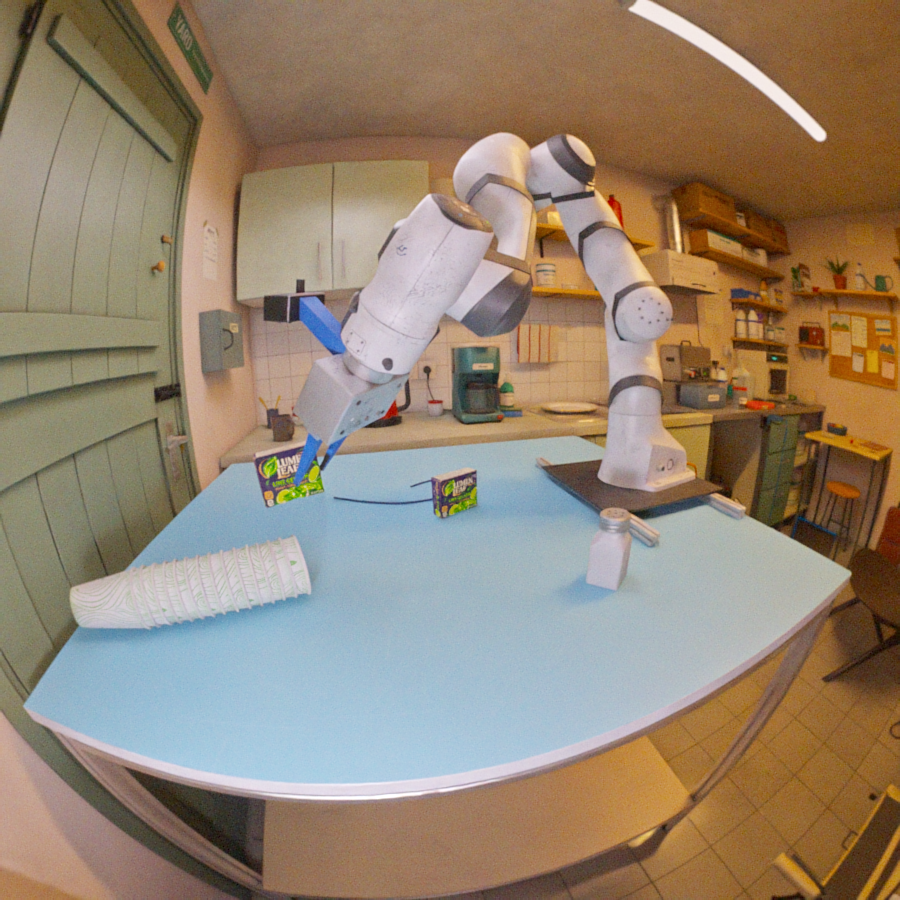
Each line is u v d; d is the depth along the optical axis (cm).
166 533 63.0
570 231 68.9
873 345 141.7
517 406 198.1
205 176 95.4
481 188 48.9
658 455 72.1
